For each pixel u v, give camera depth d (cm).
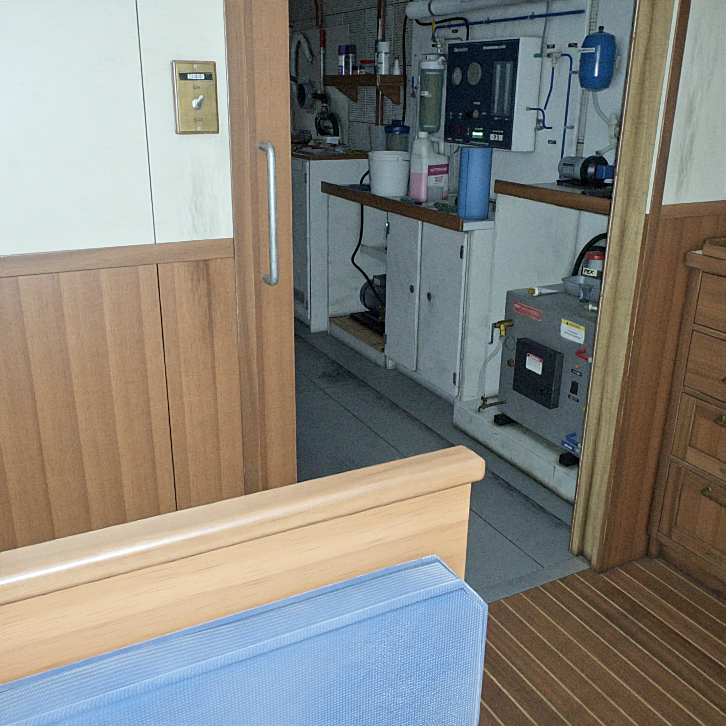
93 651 49.4
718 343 186.2
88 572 45.9
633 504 209.9
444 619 57.2
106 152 118.8
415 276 325.4
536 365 255.9
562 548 223.9
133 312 128.6
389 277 345.8
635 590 205.4
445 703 59.9
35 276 119.6
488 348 299.0
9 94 110.2
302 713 53.6
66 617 47.7
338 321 403.8
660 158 173.7
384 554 58.6
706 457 194.4
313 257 403.2
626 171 182.6
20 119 111.9
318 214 396.8
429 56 353.4
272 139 134.8
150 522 49.4
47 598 46.7
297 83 496.5
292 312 147.3
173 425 138.4
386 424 304.9
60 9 109.9
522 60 300.7
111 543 47.1
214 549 49.8
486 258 293.9
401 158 342.0
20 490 129.0
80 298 123.8
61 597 47.1
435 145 381.0
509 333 272.3
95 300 125.0
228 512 50.7
